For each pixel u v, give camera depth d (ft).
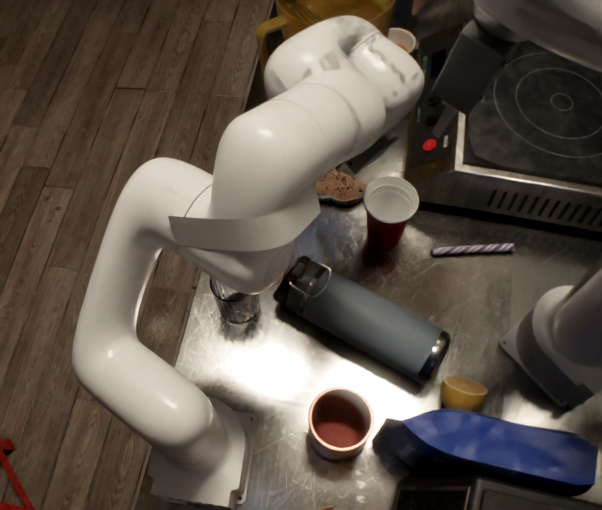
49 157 7.150
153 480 2.471
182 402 1.874
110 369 1.960
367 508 2.450
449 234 2.830
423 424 2.075
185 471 2.445
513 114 2.610
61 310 6.265
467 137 2.621
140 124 7.009
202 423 1.901
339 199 2.984
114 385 1.945
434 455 2.067
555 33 1.172
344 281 2.600
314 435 2.330
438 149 2.709
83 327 1.961
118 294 1.912
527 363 2.453
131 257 1.839
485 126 2.620
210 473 2.423
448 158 2.641
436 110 2.818
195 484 2.424
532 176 2.482
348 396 2.446
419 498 2.128
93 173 6.882
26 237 6.752
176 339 5.832
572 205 2.497
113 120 7.139
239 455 2.428
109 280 1.869
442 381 2.473
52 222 6.742
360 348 2.590
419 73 1.744
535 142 2.527
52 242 6.635
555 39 1.184
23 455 5.739
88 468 5.537
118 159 6.876
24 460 5.716
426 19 3.085
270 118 1.368
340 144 1.499
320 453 2.527
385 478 2.479
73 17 8.142
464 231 2.816
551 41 1.199
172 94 7.082
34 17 8.372
